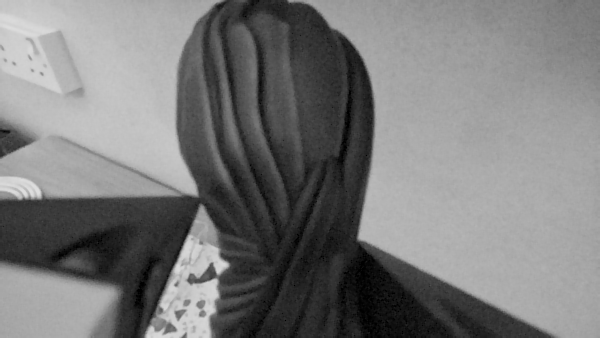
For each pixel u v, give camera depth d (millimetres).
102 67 471
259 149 83
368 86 102
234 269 96
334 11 280
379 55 283
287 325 80
